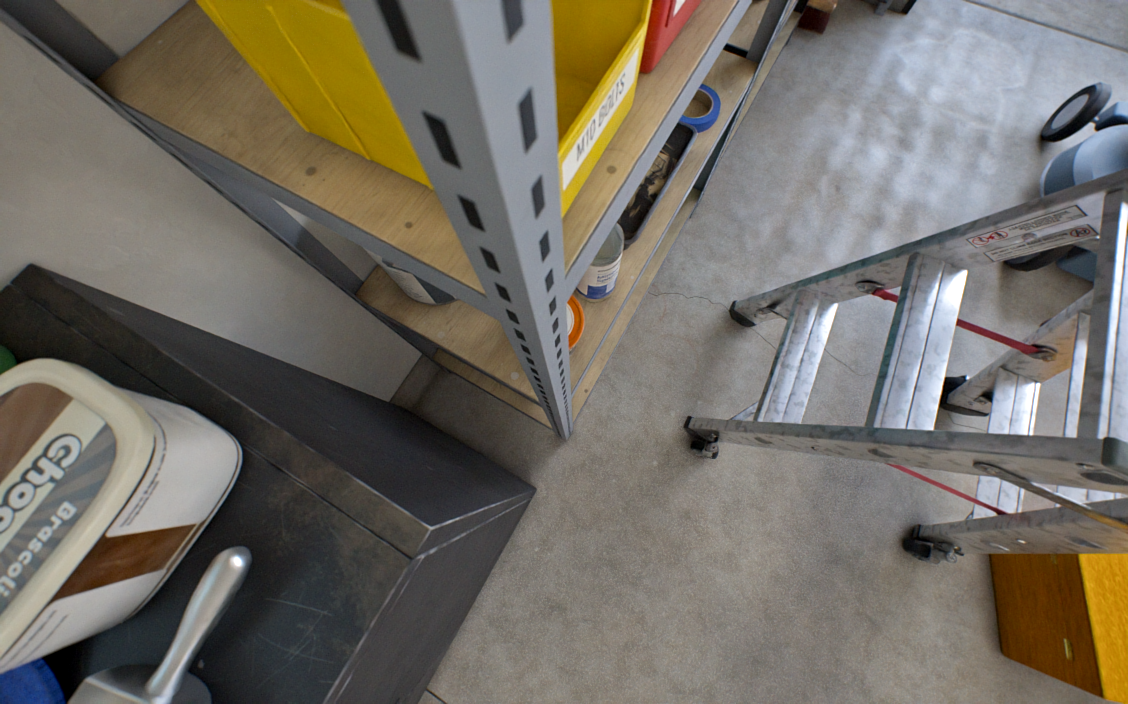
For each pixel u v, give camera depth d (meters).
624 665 1.025
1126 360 0.469
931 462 0.616
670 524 1.120
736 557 1.092
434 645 0.686
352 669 0.285
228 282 0.545
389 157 0.293
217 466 0.286
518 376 0.706
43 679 0.261
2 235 0.350
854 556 1.087
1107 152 1.257
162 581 0.284
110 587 0.247
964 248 0.715
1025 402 0.913
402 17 0.094
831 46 1.632
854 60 1.607
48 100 0.337
